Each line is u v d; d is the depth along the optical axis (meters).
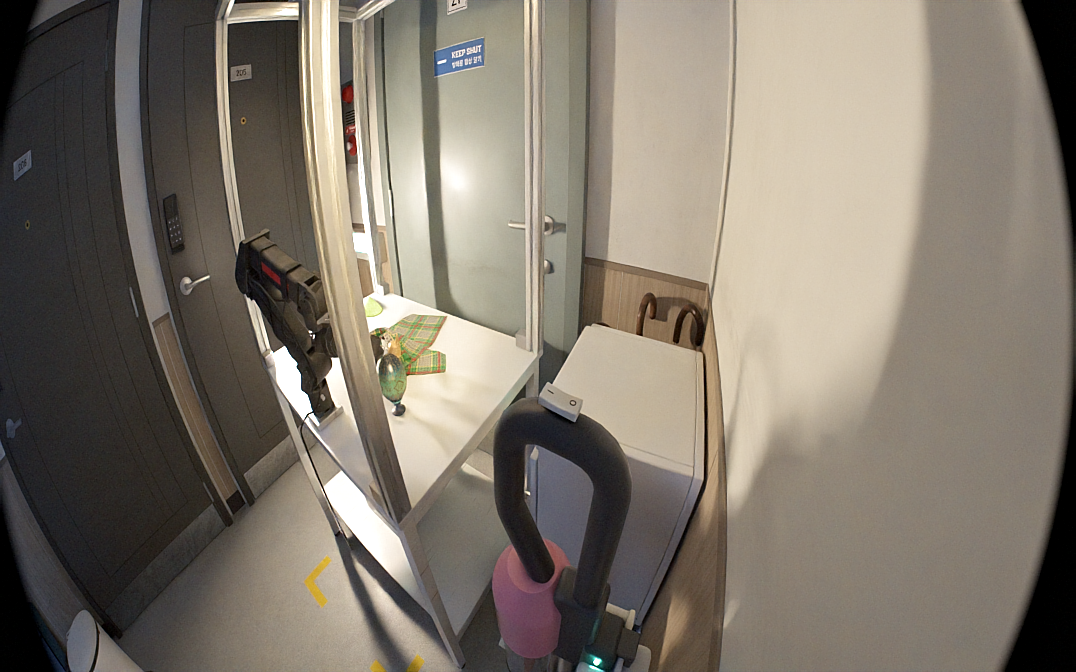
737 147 0.589
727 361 0.511
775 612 0.146
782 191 0.295
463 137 1.147
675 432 0.564
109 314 0.498
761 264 0.369
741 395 0.385
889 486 0.075
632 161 0.926
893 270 0.094
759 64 0.382
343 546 1.174
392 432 0.687
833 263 0.168
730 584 0.248
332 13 0.259
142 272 0.662
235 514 1.134
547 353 1.274
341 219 0.342
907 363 0.078
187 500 0.850
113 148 0.414
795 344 0.228
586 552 0.250
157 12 0.420
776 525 0.191
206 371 0.982
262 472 1.285
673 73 0.780
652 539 0.565
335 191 0.332
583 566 0.258
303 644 0.788
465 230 1.280
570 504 0.641
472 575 0.944
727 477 0.369
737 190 0.576
